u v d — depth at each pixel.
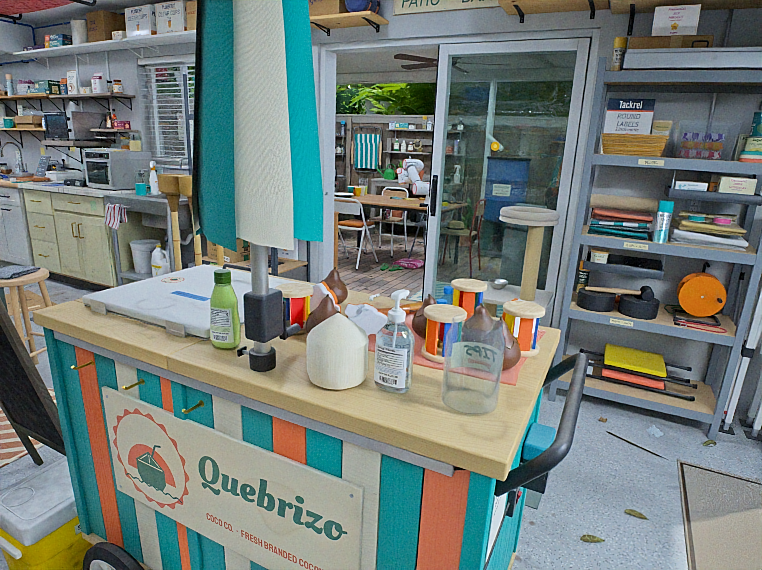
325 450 0.870
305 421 0.852
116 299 1.223
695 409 2.393
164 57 4.003
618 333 2.884
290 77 0.749
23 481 1.488
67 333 1.139
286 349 1.037
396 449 0.775
